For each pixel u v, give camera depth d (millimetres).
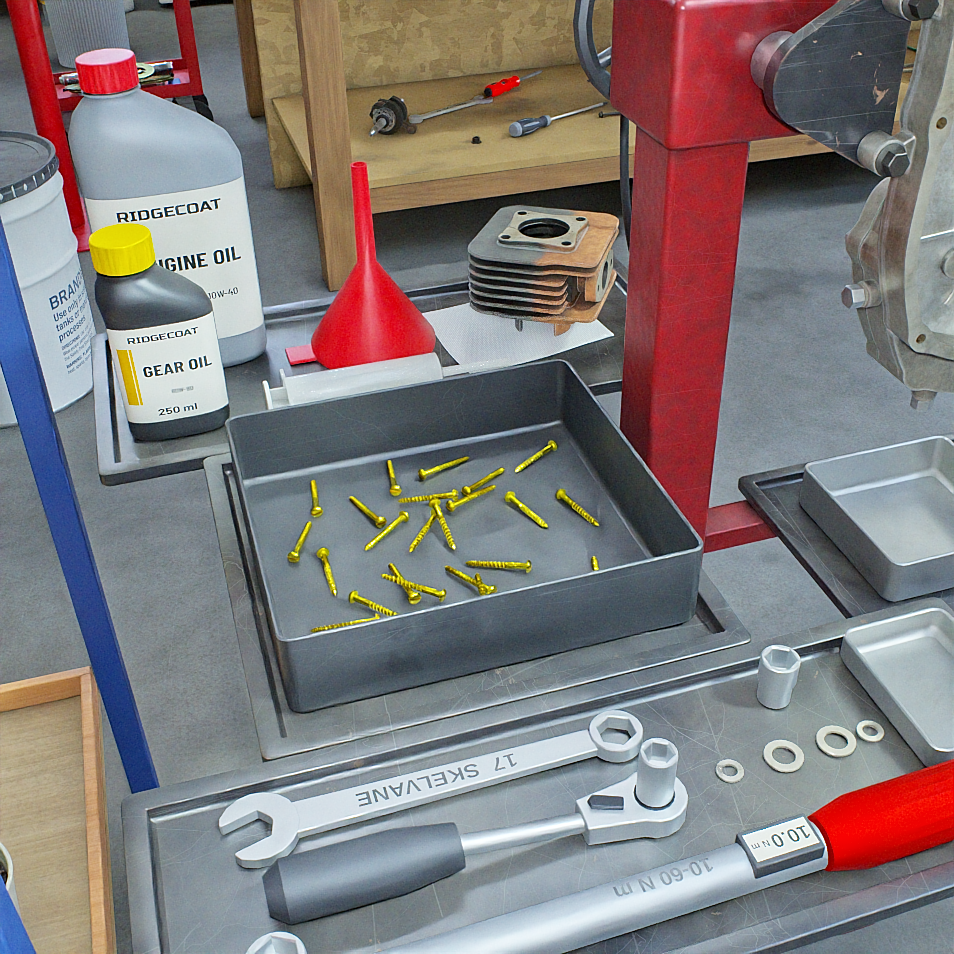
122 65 767
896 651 629
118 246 732
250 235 859
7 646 1492
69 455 1853
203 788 556
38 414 864
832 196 2661
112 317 757
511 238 883
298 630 654
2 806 915
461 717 590
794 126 584
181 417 811
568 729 594
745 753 578
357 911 509
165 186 805
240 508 755
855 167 2809
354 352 886
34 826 899
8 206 1748
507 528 726
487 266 874
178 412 808
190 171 804
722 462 1797
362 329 884
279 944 449
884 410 1909
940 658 624
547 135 2389
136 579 1598
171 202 812
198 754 1339
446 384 776
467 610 596
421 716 592
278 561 704
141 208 808
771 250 2425
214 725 1375
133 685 1431
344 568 697
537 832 526
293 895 488
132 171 791
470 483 766
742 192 653
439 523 732
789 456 1806
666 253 660
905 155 585
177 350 781
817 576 761
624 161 871
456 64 2728
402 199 2248
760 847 497
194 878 525
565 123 2448
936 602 652
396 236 2522
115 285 747
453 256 2431
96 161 783
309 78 2059
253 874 526
